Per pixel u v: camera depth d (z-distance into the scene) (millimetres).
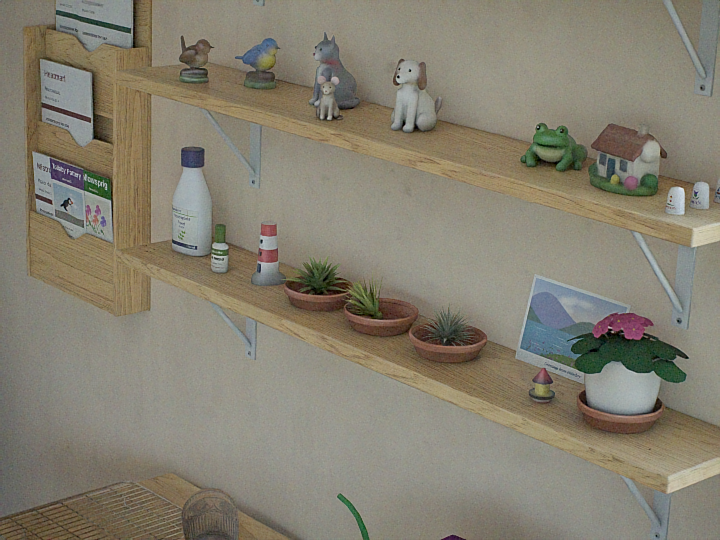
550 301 1959
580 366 1742
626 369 1744
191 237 2347
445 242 2087
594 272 1908
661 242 1827
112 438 2774
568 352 1934
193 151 2322
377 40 2122
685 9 1752
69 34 2624
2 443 3075
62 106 2646
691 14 1747
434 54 2048
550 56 1905
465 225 2055
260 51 2195
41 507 2437
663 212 1648
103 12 2551
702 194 1662
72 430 2871
